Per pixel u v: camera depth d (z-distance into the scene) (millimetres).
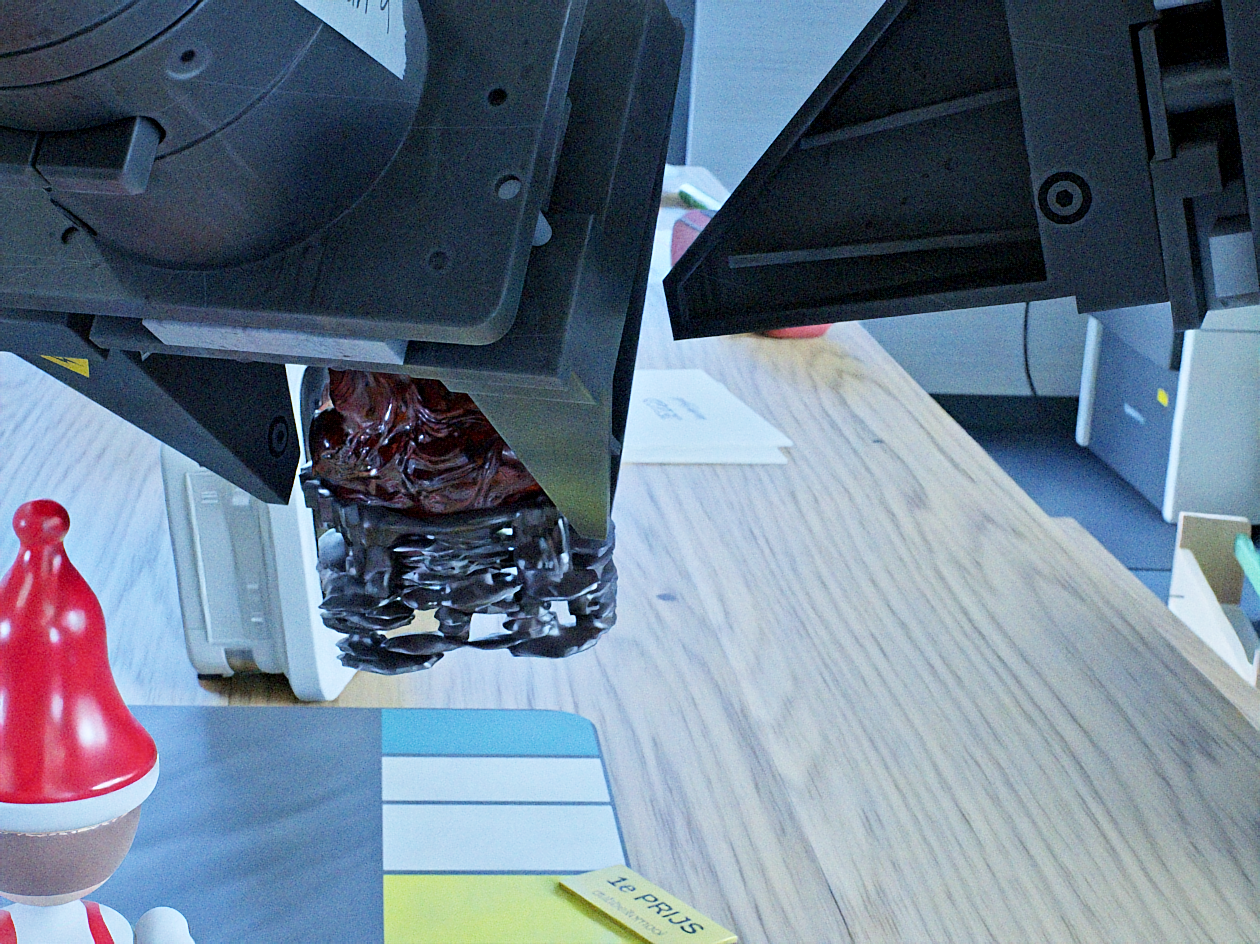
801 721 824
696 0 4040
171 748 764
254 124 302
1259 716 1684
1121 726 837
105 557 958
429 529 421
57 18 270
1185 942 673
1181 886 709
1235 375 3583
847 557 1016
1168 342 3608
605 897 670
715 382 1307
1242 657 2846
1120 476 4007
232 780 742
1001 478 1158
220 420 410
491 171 324
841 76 365
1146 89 332
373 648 440
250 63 293
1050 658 903
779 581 978
